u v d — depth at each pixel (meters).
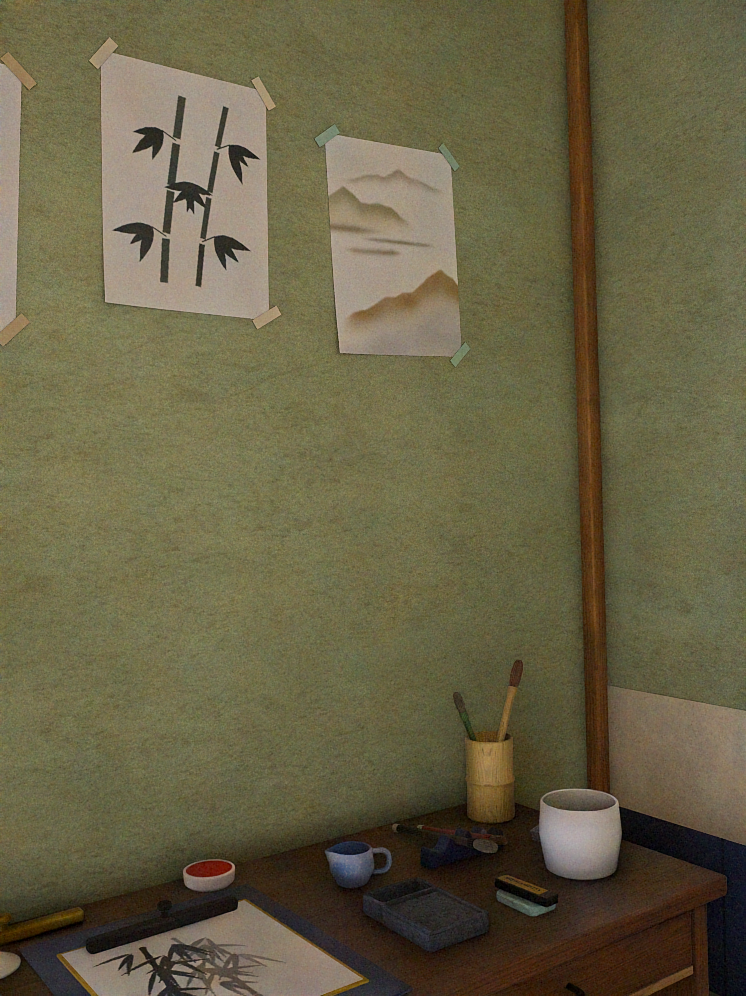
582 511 1.892
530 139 1.835
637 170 1.797
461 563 1.727
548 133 1.862
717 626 1.685
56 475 1.323
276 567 1.515
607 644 1.890
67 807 1.326
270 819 1.503
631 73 1.802
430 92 1.700
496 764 1.583
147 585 1.395
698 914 1.332
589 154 1.882
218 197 1.463
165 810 1.406
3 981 1.103
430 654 1.685
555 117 1.874
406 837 1.533
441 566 1.701
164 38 1.419
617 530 1.862
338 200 1.587
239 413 1.482
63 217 1.332
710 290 1.677
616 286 1.846
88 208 1.352
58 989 1.076
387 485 1.637
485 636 1.756
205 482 1.448
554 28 1.875
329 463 1.572
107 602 1.361
